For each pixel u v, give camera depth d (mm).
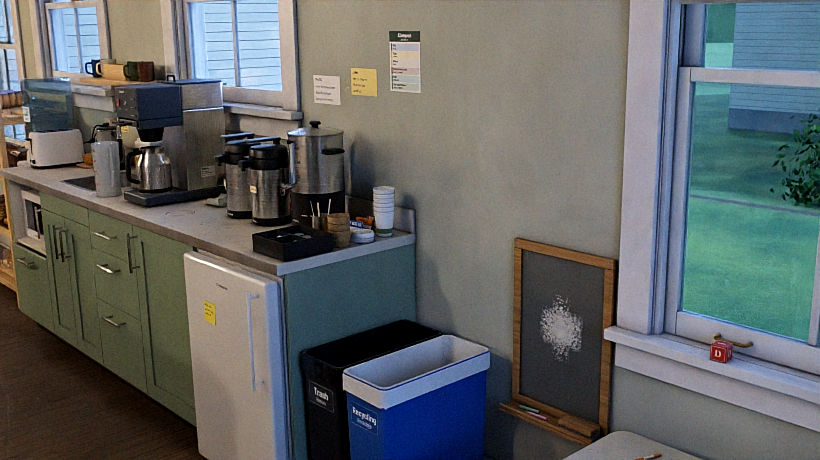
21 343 4694
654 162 2378
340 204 3206
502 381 2981
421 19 2978
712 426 2404
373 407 2652
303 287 2882
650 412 2550
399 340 3189
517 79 2710
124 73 4335
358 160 3360
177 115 3686
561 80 2587
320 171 3129
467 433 2897
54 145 4688
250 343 2858
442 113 2979
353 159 3382
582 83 2533
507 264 2873
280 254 2835
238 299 2953
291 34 3511
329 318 2978
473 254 2982
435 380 2730
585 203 2597
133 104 3581
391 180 3236
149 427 3704
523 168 2753
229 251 2994
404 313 3217
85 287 4124
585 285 2636
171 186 3777
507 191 2819
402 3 3034
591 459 2374
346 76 3329
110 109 4896
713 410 2393
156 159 3702
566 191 2642
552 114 2633
